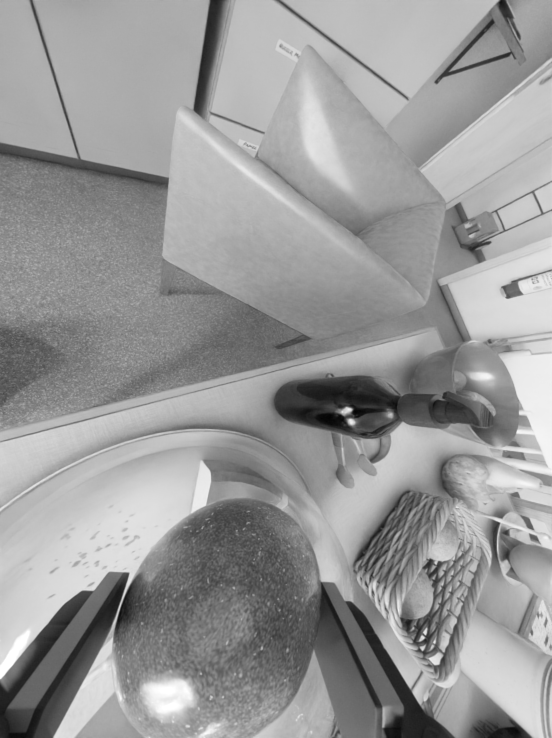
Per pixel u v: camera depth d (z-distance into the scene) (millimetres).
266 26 620
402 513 319
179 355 947
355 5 619
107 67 628
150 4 542
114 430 199
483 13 697
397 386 404
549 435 482
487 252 2926
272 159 770
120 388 825
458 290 2173
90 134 775
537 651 305
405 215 730
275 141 722
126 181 997
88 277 851
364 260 481
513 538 437
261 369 282
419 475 381
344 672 58
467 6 673
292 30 639
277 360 1171
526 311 1857
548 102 1186
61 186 873
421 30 703
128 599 67
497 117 1190
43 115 698
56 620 60
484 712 334
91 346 810
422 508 311
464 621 262
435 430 431
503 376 411
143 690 51
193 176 414
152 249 987
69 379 762
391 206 760
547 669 284
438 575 309
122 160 884
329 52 705
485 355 406
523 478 384
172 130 820
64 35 558
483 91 1288
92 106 703
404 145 1535
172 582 63
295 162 732
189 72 677
